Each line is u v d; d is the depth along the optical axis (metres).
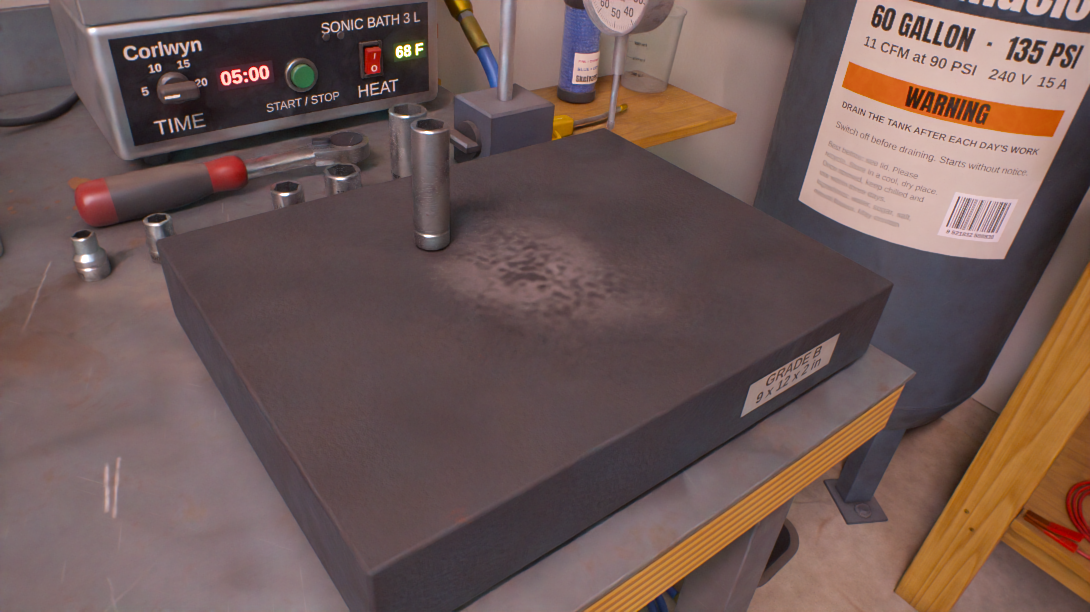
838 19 1.069
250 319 0.317
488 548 0.258
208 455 0.326
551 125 0.566
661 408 0.291
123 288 0.420
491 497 0.249
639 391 0.298
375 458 0.259
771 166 1.293
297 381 0.288
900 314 1.174
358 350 0.306
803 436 0.364
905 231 1.100
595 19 0.432
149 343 0.384
